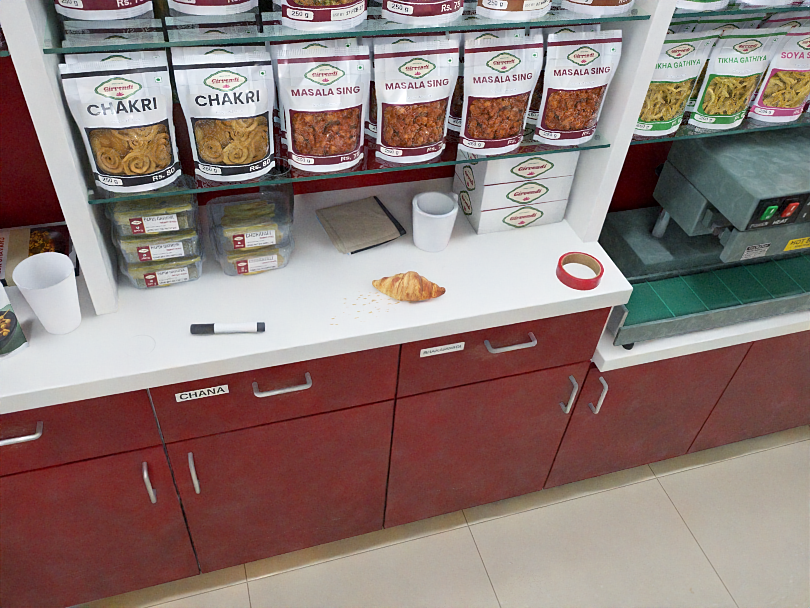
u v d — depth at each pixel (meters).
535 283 1.370
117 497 1.378
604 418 1.742
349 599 1.757
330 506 1.642
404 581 1.800
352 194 1.540
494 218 1.449
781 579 1.878
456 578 1.816
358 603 1.752
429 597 1.775
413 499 1.737
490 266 1.397
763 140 1.508
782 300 1.620
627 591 1.824
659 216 1.668
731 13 1.192
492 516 1.951
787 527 1.993
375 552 1.851
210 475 1.419
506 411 1.585
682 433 1.931
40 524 1.365
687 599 1.820
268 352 1.198
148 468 1.345
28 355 1.151
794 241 1.481
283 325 1.241
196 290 1.288
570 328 1.439
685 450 2.013
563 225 1.513
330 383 1.332
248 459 1.420
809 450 2.195
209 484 1.439
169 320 1.229
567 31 1.261
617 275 1.405
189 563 1.630
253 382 1.265
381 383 1.378
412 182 1.590
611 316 1.536
